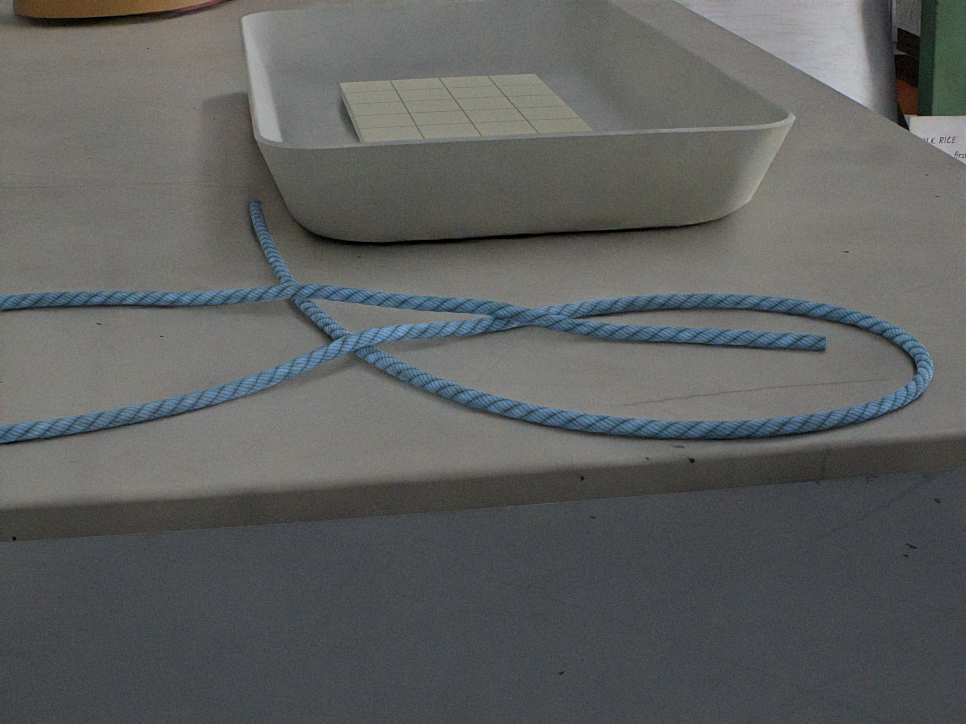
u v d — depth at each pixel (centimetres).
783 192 50.1
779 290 41.4
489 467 31.7
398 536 28.9
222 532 29.1
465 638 25.7
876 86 265.4
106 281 42.6
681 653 25.2
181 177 52.6
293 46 64.5
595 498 32.1
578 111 59.7
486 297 41.0
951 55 259.7
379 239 44.8
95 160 55.1
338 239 45.0
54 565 27.9
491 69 65.5
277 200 49.7
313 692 24.2
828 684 24.2
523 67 65.7
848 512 29.6
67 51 75.8
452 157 43.3
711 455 32.2
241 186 51.4
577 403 34.6
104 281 42.6
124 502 30.6
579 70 65.2
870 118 59.8
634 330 37.8
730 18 254.6
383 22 65.0
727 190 45.3
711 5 253.3
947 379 35.6
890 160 53.9
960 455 33.1
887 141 56.4
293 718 23.6
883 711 23.5
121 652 25.2
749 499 30.2
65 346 38.1
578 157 43.9
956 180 51.5
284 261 44.0
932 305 40.3
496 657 25.1
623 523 29.3
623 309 39.7
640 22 60.8
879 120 59.5
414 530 29.1
